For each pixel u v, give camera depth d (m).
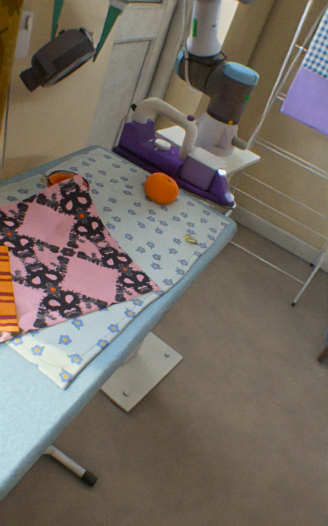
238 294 2.326
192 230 0.907
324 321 2.385
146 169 1.063
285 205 2.734
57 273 0.690
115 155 1.052
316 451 1.732
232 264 2.517
